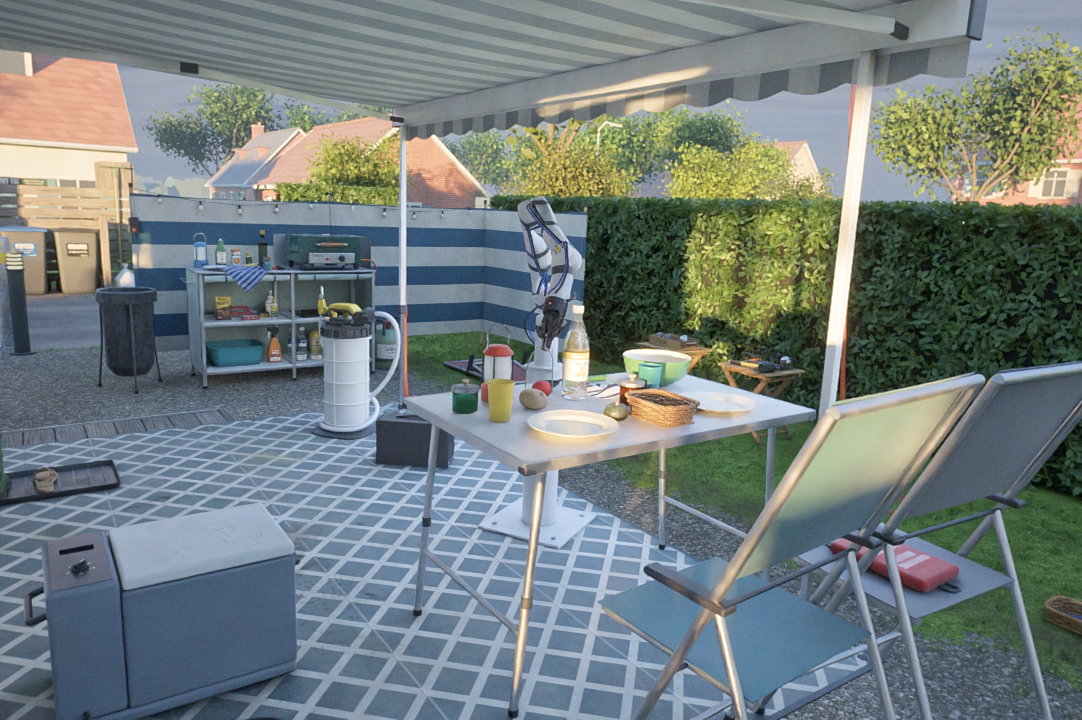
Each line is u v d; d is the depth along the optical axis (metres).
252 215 5.846
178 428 4.266
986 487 1.778
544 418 2.112
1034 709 2.091
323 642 2.258
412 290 6.740
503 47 2.683
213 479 3.520
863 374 4.596
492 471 3.787
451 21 2.346
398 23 2.434
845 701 2.091
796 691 2.120
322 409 4.793
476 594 2.124
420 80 3.460
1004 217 3.866
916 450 1.497
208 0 2.344
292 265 5.673
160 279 5.571
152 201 5.453
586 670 2.176
